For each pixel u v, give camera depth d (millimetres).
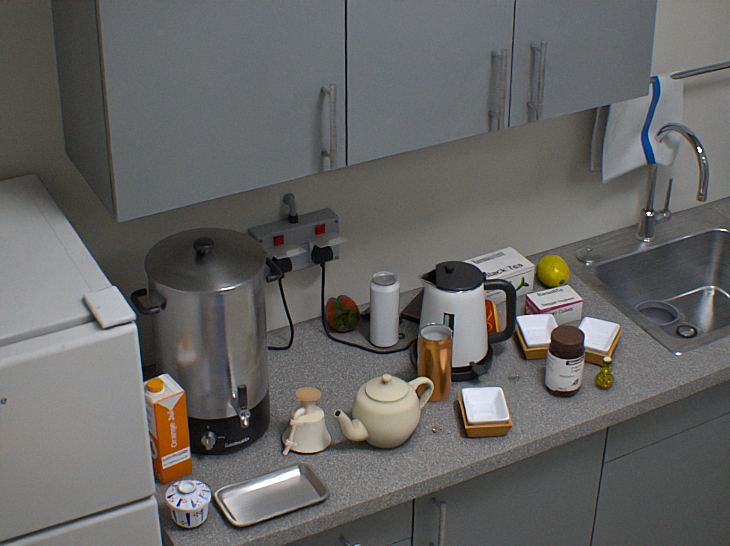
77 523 2299
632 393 2892
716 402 3082
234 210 2907
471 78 2618
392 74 2525
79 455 2226
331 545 2677
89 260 2325
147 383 2558
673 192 3542
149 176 2380
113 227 2782
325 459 2711
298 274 3071
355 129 2544
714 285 3570
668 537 3255
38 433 2165
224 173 2452
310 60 2426
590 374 2953
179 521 2511
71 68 2437
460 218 3224
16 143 2587
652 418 2987
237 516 2561
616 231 3491
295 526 2544
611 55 2763
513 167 3229
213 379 2617
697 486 3210
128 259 2836
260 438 2768
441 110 2620
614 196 3440
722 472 3236
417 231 3179
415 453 2726
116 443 2251
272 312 3086
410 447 2743
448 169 3136
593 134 3251
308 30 2394
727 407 3114
